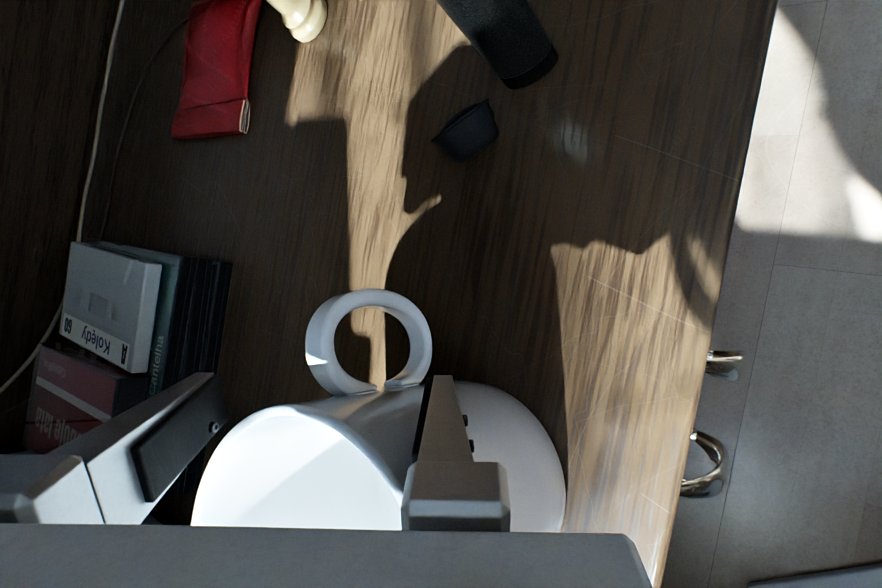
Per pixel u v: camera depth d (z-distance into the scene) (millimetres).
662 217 157
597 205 169
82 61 380
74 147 385
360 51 235
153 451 93
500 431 142
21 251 367
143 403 101
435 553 55
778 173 564
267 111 270
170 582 51
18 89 350
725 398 575
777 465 543
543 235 179
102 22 387
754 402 559
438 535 57
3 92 344
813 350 534
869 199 519
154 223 325
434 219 205
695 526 581
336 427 103
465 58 203
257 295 262
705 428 584
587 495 163
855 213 525
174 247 310
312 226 243
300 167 252
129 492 89
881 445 499
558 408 171
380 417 113
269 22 276
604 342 164
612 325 163
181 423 102
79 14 373
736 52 150
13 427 382
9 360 373
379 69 228
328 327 124
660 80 161
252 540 56
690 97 156
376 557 54
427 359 164
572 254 172
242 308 268
